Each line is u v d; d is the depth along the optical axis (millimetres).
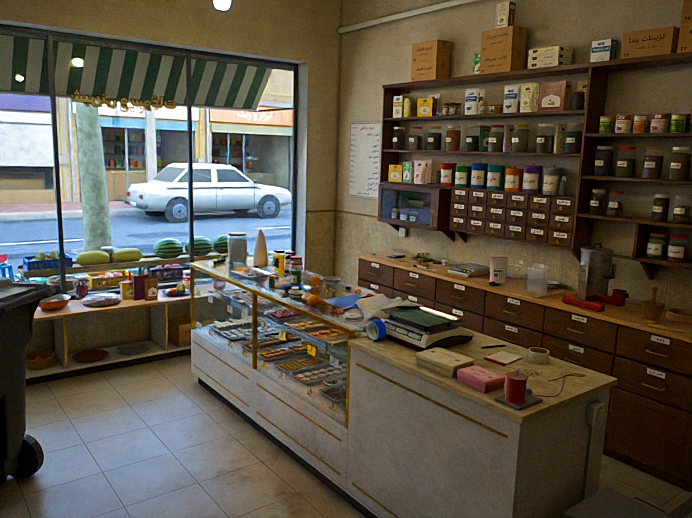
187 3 5063
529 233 4212
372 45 5681
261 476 3325
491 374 2340
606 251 3642
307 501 3101
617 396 3526
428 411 2490
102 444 3626
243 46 5435
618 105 3816
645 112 3683
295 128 6118
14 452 3085
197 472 3346
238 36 5390
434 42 4797
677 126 3371
